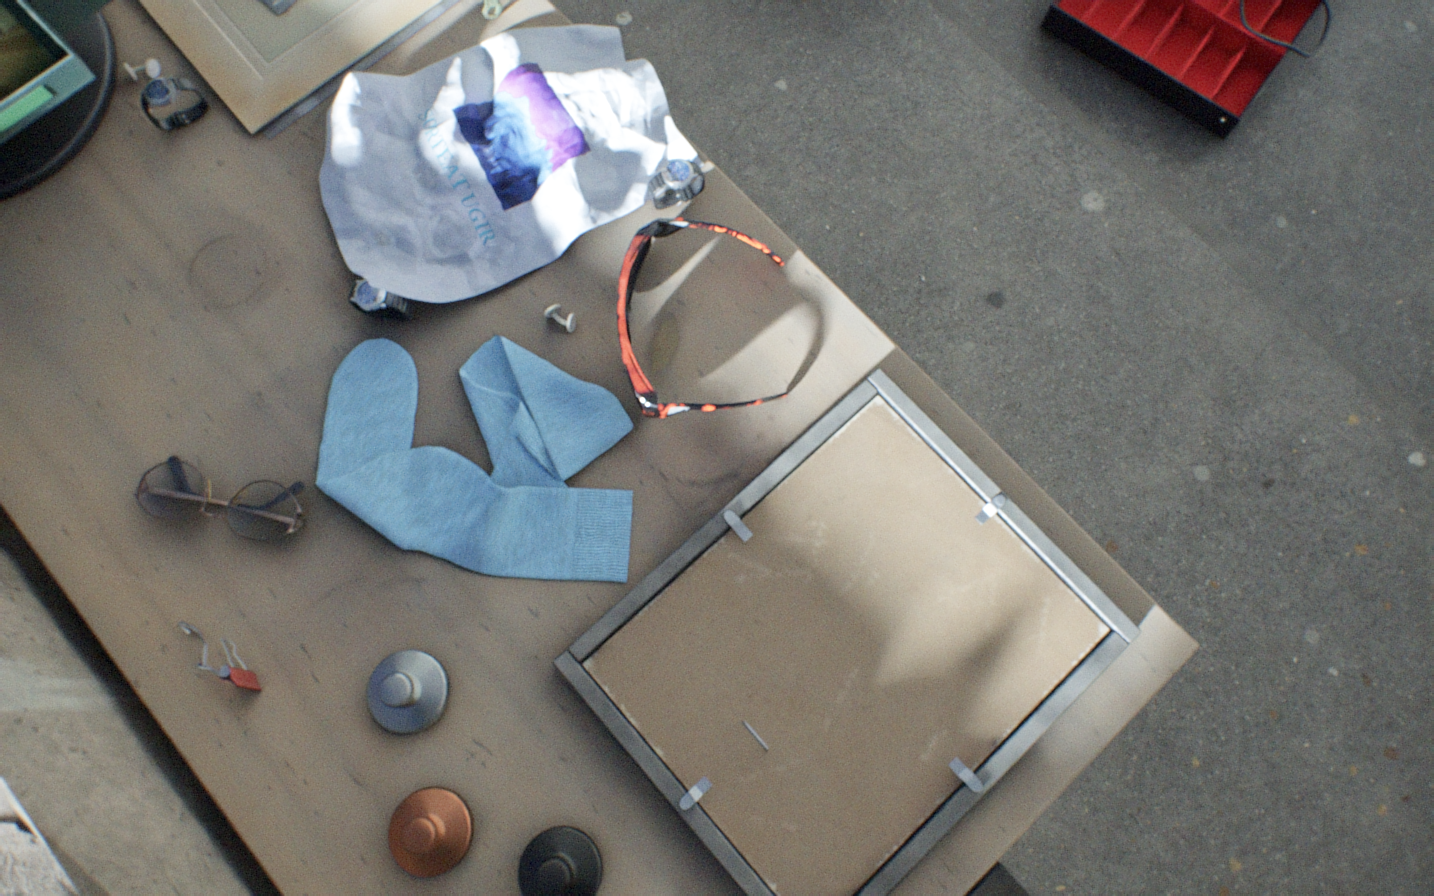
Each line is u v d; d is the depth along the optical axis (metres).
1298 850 1.379
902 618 0.709
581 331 0.777
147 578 0.727
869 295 1.597
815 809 0.676
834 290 0.785
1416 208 1.637
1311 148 1.666
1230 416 1.543
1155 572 1.480
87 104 0.815
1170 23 1.680
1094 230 1.627
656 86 0.794
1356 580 1.477
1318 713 1.427
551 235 0.794
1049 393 1.553
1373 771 1.406
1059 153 1.664
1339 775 1.405
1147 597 0.722
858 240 1.622
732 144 1.669
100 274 0.790
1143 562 1.484
